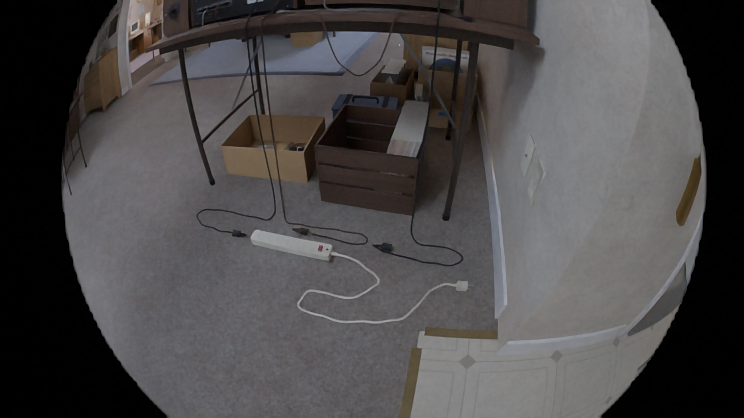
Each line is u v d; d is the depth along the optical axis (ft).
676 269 1.475
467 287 3.150
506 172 3.557
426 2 2.464
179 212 3.823
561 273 1.679
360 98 5.194
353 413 2.037
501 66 4.151
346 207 4.073
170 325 2.425
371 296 3.069
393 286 3.171
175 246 3.335
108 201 3.811
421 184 4.462
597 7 1.182
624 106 1.098
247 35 2.507
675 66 0.673
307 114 6.037
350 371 2.397
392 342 2.659
